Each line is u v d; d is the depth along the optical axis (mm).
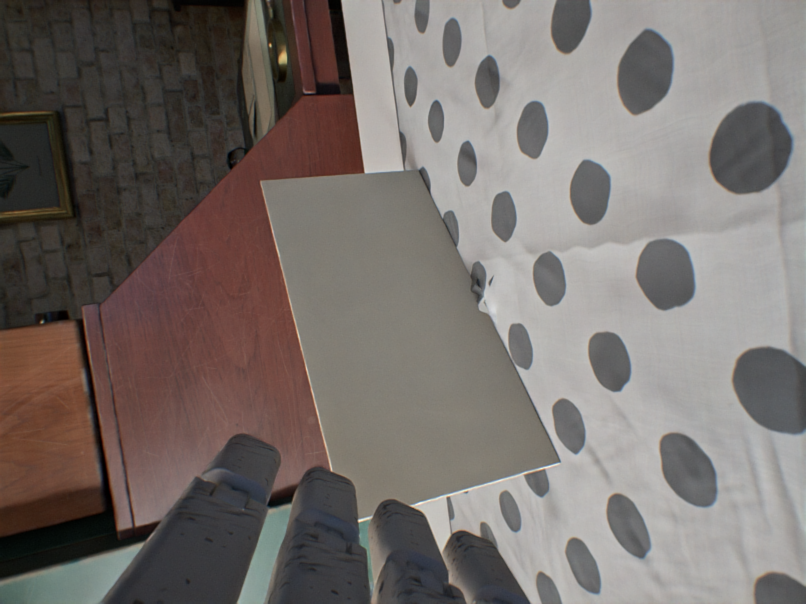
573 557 272
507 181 280
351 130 710
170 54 2293
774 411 160
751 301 162
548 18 231
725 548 184
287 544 94
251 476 108
